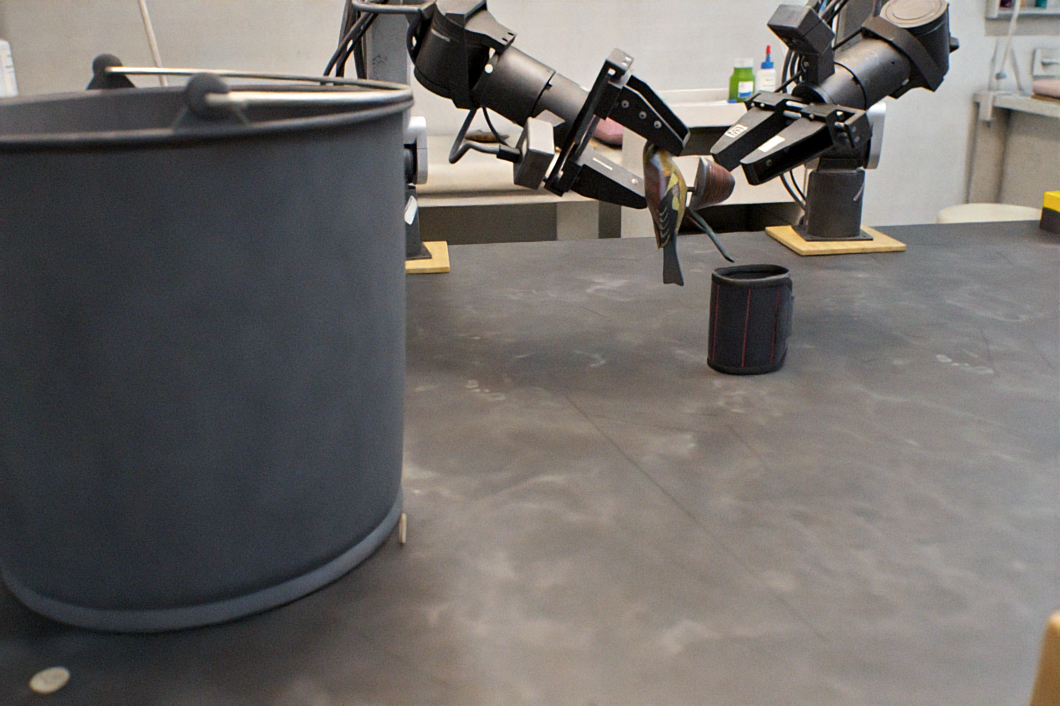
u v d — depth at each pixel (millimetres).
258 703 457
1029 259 1208
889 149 3316
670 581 546
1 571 569
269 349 471
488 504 633
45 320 436
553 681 467
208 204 432
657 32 3099
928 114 3288
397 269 548
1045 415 755
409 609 525
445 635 503
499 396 811
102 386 449
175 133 408
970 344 914
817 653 484
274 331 470
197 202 429
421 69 846
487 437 733
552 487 654
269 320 466
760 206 2452
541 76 826
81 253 424
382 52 1114
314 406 501
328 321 492
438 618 517
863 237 1283
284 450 496
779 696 455
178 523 485
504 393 817
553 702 453
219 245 440
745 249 1287
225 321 454
